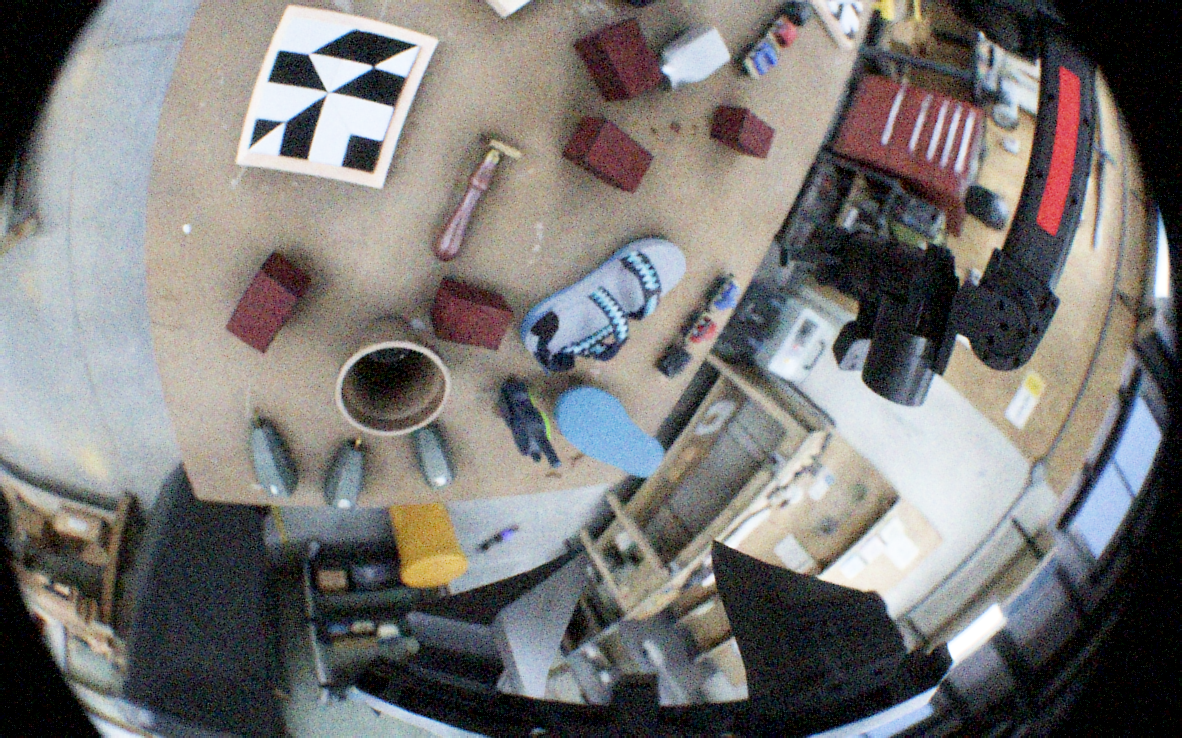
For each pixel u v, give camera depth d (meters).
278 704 0.530
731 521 1.853
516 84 0.280
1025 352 0.101
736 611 0.097
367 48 0.179
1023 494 0.791
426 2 0.190
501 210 0.357
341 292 0.320
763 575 0.087
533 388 0.535
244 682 0.480
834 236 0.275
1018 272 0.099
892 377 0.198
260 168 0.208
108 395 0.558
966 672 0.706
